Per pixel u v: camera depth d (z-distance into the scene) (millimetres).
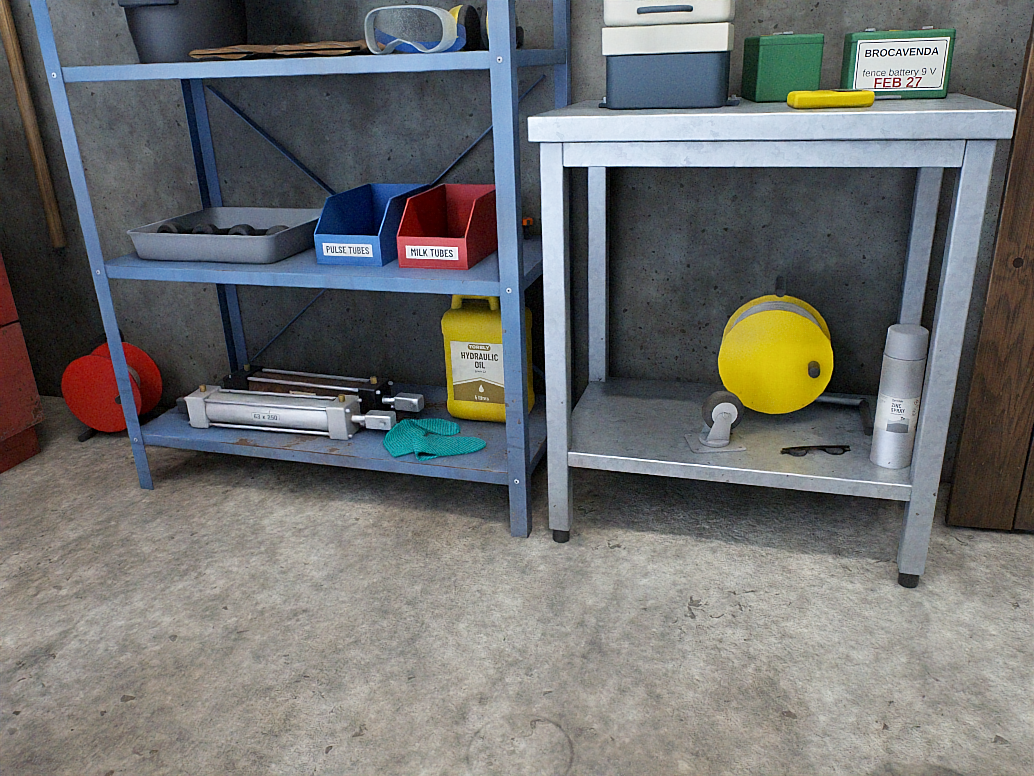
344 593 1508
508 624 1410
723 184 1713
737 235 1742
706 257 1776
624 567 1553
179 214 2111
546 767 1125
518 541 1649
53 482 1953
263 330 2167
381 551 1632
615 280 1851
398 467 1688
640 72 1376
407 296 2012
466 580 1532
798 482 1452
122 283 2241
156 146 2059
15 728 1225
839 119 1211
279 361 2188
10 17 1999
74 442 2159
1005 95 1518
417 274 1550
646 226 1789
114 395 2103
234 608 1477
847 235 1681
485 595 1488
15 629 1443
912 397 1406
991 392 1516
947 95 1469
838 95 1262
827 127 1219
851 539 1615
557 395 1518
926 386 1339
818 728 1172
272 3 1844
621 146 1327
